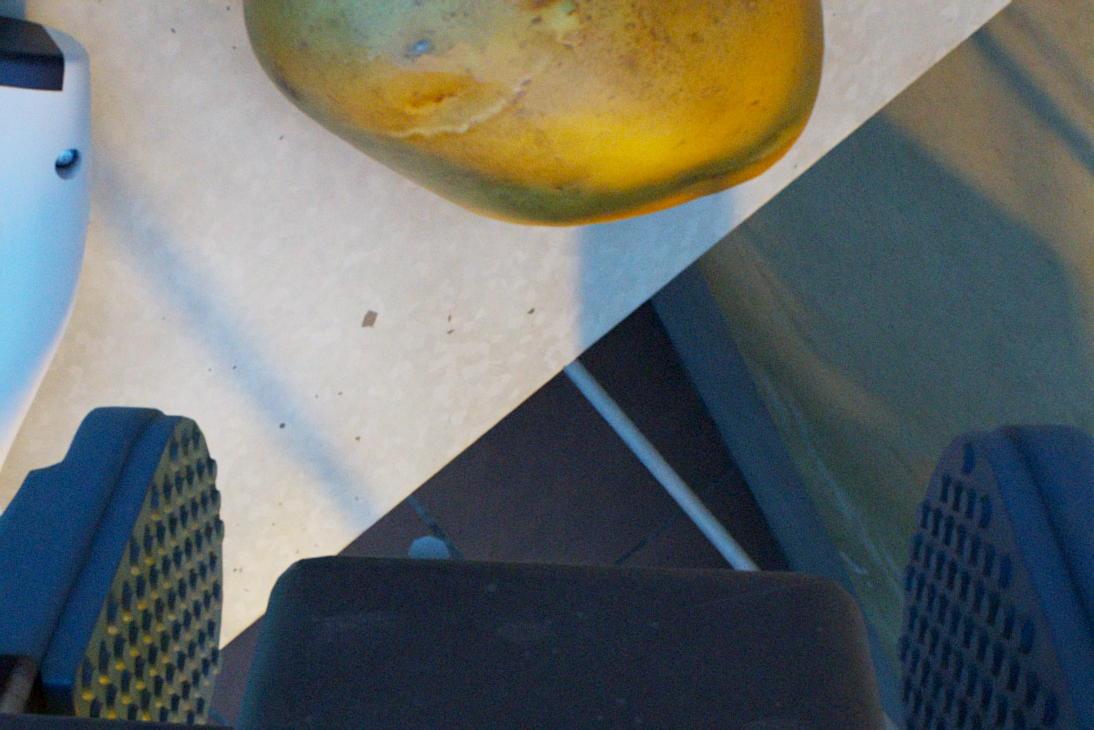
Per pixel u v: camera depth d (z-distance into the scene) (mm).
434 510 1516
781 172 368
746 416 1460
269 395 350
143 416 151
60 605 128
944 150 737
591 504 1598
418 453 378
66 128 260
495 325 363
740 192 367
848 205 885
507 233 348
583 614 78
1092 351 754
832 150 849
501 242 349
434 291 350
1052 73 613
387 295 345
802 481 1453
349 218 329
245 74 300
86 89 262
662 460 1225
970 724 133
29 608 127
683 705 72
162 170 306
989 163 709
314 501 374
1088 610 117
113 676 130
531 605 79
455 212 339
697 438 1600
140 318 324
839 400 1169
